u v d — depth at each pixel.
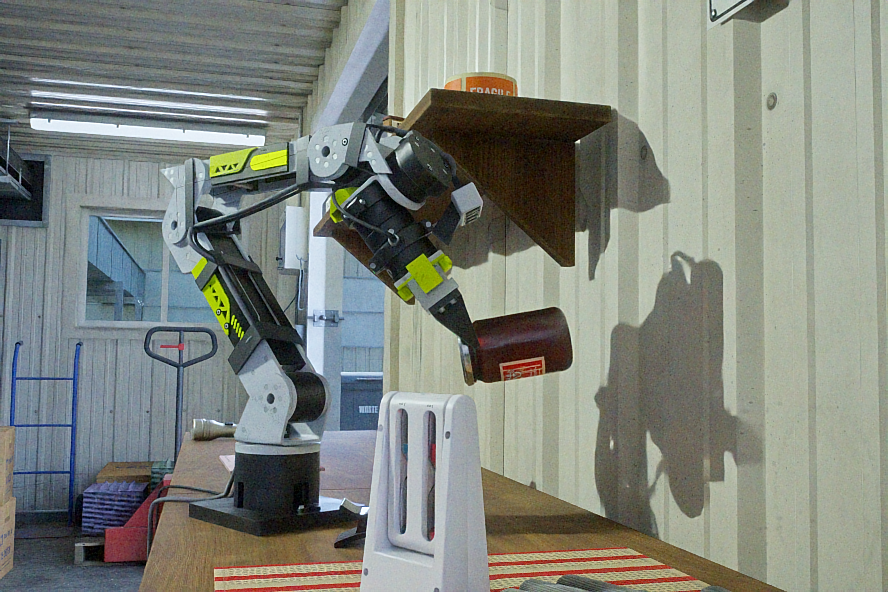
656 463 0.921
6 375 5.450
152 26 3.491
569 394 1.156
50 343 5.544
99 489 4.533
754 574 0.745
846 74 0.665
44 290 5.540
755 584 0.696
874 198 0.628
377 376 5.996
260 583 0.665
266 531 0.865
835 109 0.675
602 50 1.083
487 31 1.543
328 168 0.899
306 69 3.965
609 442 1.038
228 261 0.987
